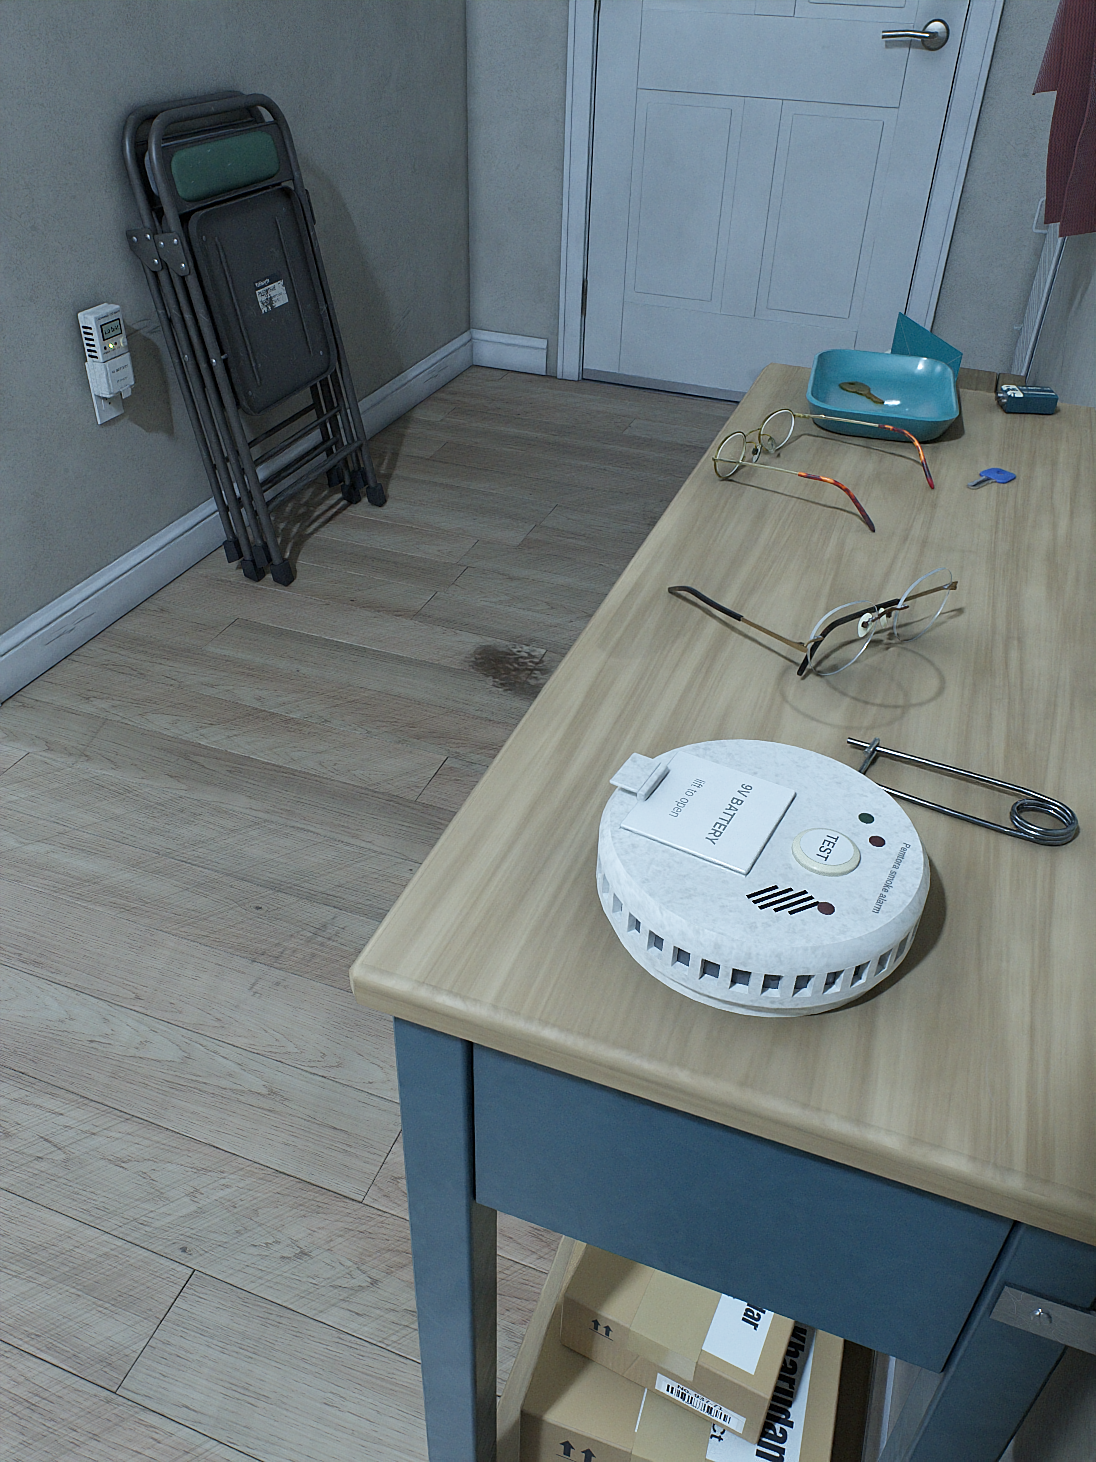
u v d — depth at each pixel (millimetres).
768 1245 472
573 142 3073
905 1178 390
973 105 2703
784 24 2767
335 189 2603
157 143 1911
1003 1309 431
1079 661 649
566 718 587
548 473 2856
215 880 1614
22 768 1811
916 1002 437
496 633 2202
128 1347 1084
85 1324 1101
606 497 2745
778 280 3098
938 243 2893
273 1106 1309
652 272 3206
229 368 2138
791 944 406
